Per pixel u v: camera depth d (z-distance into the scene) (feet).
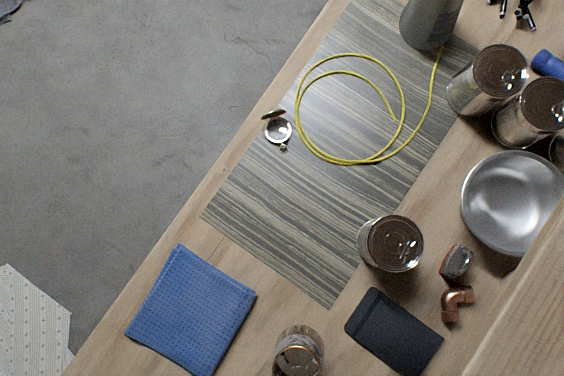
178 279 2.484
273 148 2.588
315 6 5.778
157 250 2.547
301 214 2.527
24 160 5.686
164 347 2.447
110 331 2.499
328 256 2.488
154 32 5.837
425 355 2.362
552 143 2.492
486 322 0.946
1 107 5.796
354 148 2.564
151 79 5.753
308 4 5.787
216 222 2.545
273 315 2.467
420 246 2.131
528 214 2.468
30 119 5.756
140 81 5.756
